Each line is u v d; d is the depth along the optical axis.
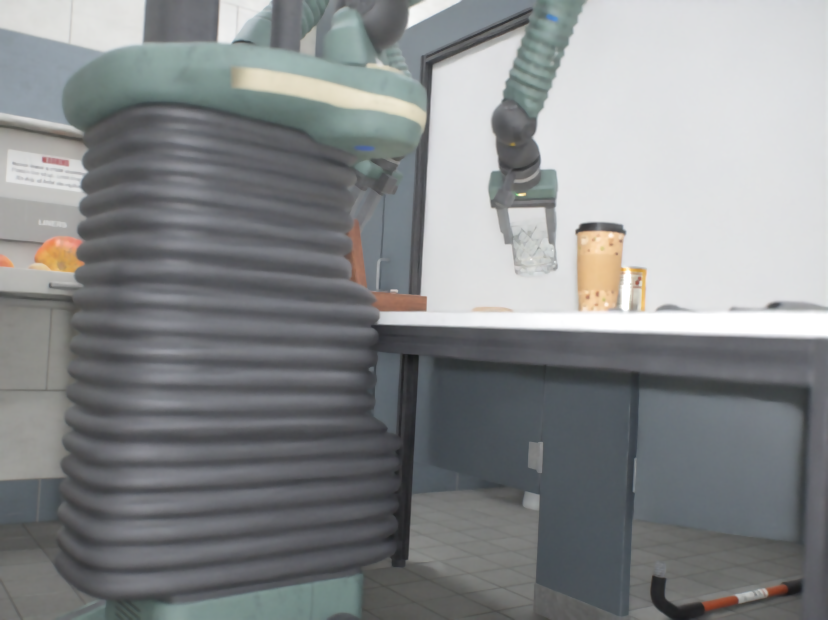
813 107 1.541
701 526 1.841
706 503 1.838
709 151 1.725
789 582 2.434
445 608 2.142
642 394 1.916
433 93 2.583
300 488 1.203
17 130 2.762
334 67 1.053
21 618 1.913
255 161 1.106
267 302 1.136
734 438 1.818
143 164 1.047
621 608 1.917
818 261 1.515
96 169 1.152
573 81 2.072
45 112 2.838
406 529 2.515
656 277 1.819
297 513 1.197
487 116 2.351
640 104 1.887
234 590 1.139
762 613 2.240
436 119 2.561
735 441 1.817
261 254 1.106
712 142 1.720
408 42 2.831
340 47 1.125
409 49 2.823
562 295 2.057
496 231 2.286
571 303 2.030
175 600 1.093
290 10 1.298
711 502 1.834
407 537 2.518
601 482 1.987
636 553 2.833
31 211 2.762
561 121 2.099
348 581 1.254
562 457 2.100
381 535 1.300
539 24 1.182
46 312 2.842
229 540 1.138
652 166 1.847
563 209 2.073
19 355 2.794
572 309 2.025
